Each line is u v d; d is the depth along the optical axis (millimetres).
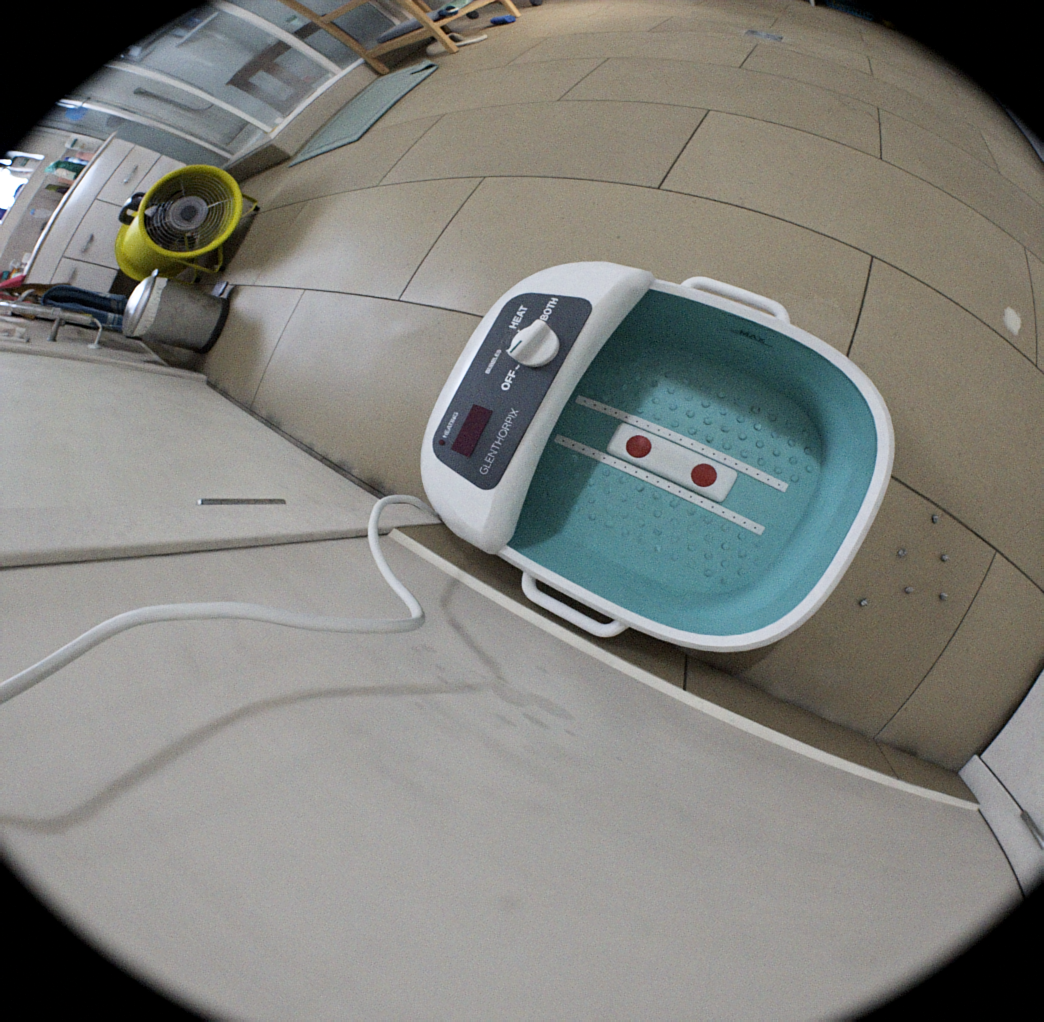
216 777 90
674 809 166
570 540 412
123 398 397
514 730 202
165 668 121
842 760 244
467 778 153
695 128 341
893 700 297
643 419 383
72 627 96
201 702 119
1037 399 198
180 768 83
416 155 534
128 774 63
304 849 81
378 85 631
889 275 280
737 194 341
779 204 321
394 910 70
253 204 762
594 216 415
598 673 305
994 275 194
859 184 263
